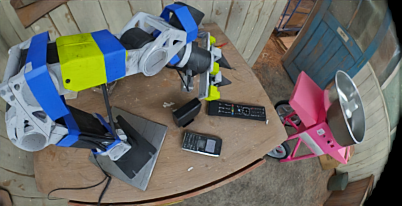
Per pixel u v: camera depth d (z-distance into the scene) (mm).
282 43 1889
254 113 425
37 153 299
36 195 208
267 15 808
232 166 352
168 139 402
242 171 479
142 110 453
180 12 193
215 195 895
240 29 868
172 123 431
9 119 51
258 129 415
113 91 491
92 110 443
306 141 631
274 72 1642
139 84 511
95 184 297
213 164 358
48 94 80
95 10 473
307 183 787
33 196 181
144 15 203
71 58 97
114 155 265
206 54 270
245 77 536
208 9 669
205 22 741
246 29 884
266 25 898
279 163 1002
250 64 1354
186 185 323
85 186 285
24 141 63
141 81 518
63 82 97
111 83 472
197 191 439
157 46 168
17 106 53
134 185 308
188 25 199
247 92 497
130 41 176
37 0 264
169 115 446
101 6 470
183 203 858
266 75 1610
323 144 498
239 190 903
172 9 191
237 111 431
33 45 76
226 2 655
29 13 275
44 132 89
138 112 449
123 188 305
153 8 577
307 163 931
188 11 199
